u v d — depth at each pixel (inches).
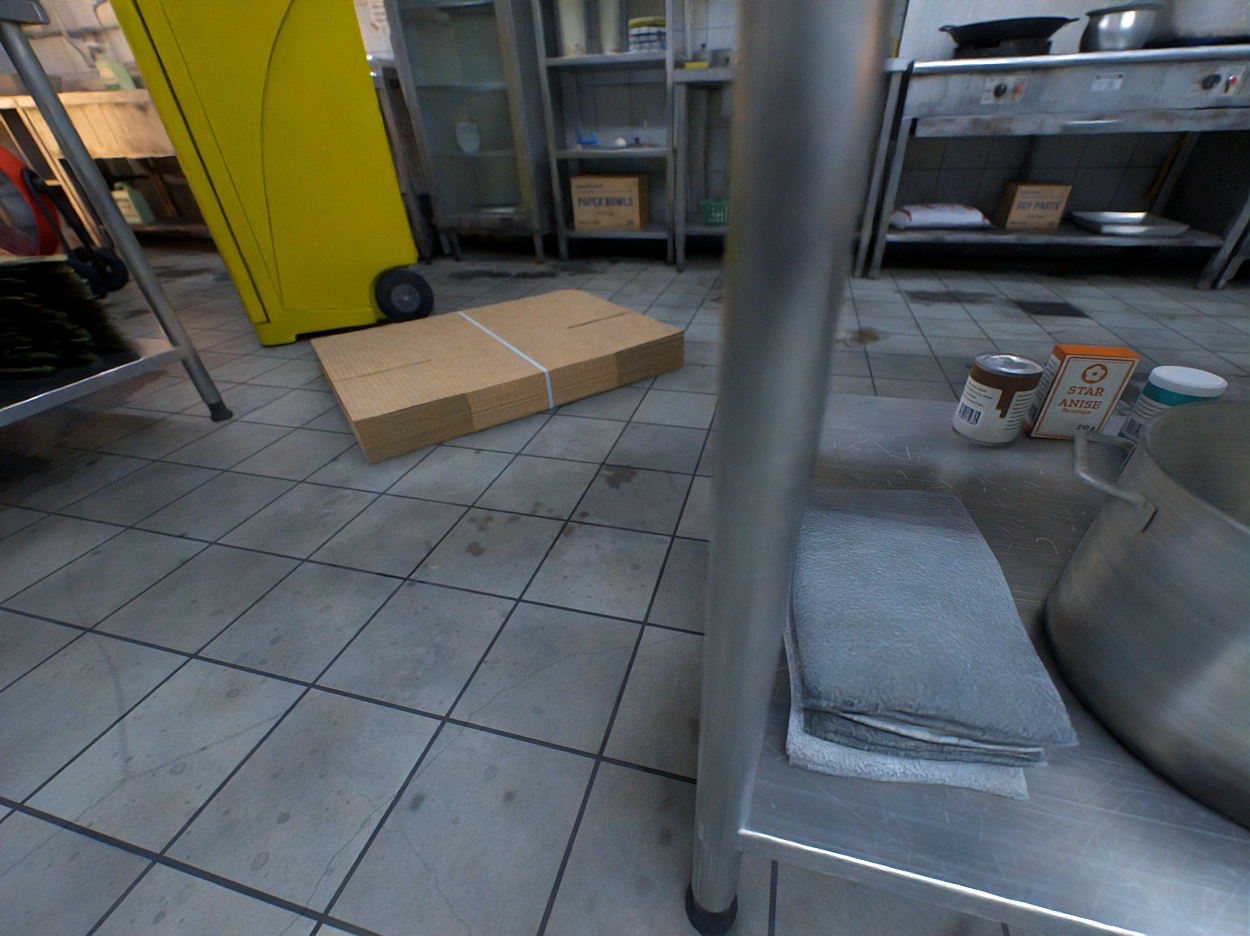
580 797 21.89
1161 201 94.89
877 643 13.84
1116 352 27.60
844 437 30.95
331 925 18.53
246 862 20.21
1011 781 14.08
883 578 15.71
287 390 58.31
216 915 18.85
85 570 34.35
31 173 84.29
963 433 30.45
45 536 37.45
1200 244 79.58
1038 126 76.45
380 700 25.89
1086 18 84.10
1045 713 12.49
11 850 20.75
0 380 41.81
